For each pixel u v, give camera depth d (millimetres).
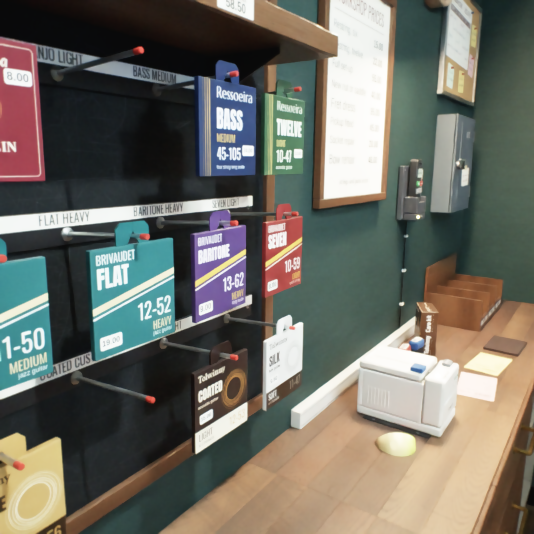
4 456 417
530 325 1811
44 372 446
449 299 1773
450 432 1082
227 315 819
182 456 766
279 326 745
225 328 832
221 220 617
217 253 613
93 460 635
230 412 675
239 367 680
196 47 666
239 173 612
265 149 670
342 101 1107
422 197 1524
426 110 1621
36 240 532
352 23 1103
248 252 861
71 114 554
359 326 1365
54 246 550
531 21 1949
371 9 1174
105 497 650
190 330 752
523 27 1967
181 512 826
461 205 1853
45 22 517
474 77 2020
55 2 482
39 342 438
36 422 562
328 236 1150
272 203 890
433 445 1032
